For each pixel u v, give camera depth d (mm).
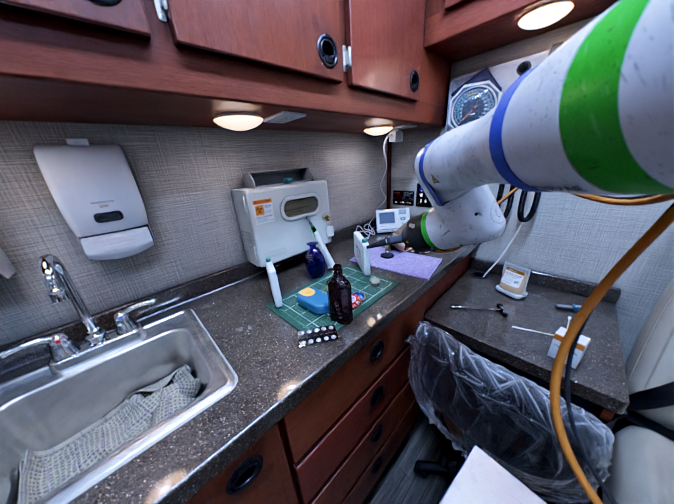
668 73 96
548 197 899
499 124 206
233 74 433
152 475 311
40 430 461
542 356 650
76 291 497
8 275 459
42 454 457
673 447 623
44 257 419
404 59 737
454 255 921
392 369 733
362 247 773
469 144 279
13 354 507
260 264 781
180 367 625
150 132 601
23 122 462
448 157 334
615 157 127
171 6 340
